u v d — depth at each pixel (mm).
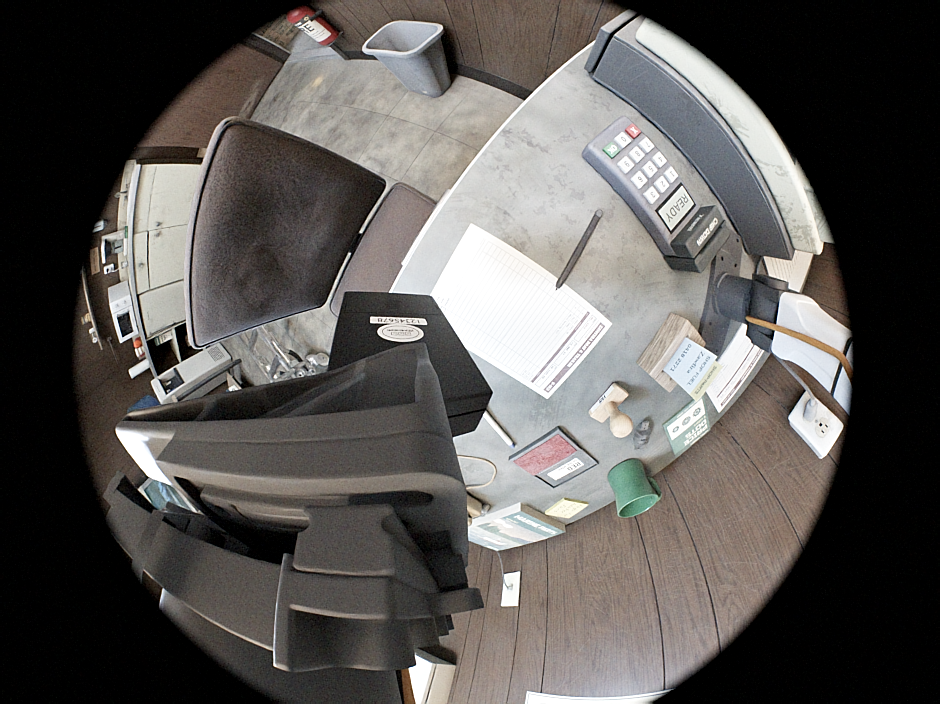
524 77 377
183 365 1093
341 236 441
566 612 265
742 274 151
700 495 223
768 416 148
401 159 745
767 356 174
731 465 191
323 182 279
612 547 322
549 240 220
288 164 192
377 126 661
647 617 129
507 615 359
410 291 276
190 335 216
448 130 655
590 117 133
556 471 370
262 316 384
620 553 294
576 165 171
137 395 634
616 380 275
